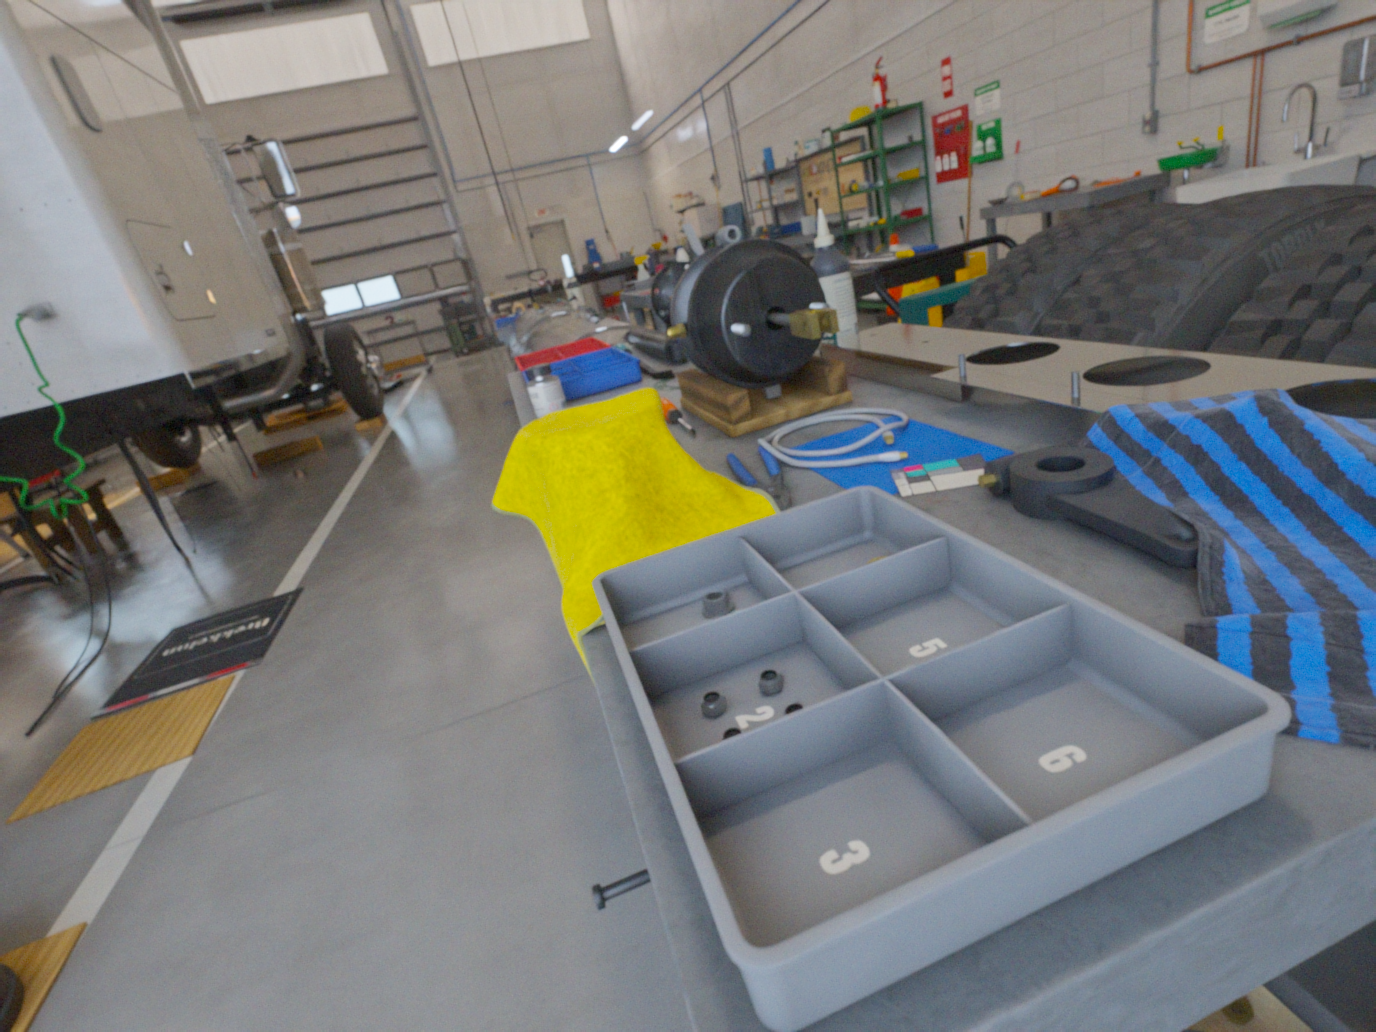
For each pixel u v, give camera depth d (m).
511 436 5.622
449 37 13.518
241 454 7.905
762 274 0.939
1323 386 0.637
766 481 0.807
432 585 3.099
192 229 3.854
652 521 0.670
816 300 0.974
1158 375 0.795
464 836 1.639
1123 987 0.275
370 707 2.263
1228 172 3.918
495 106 14.109
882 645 0.464
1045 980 0.258
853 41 6.787
